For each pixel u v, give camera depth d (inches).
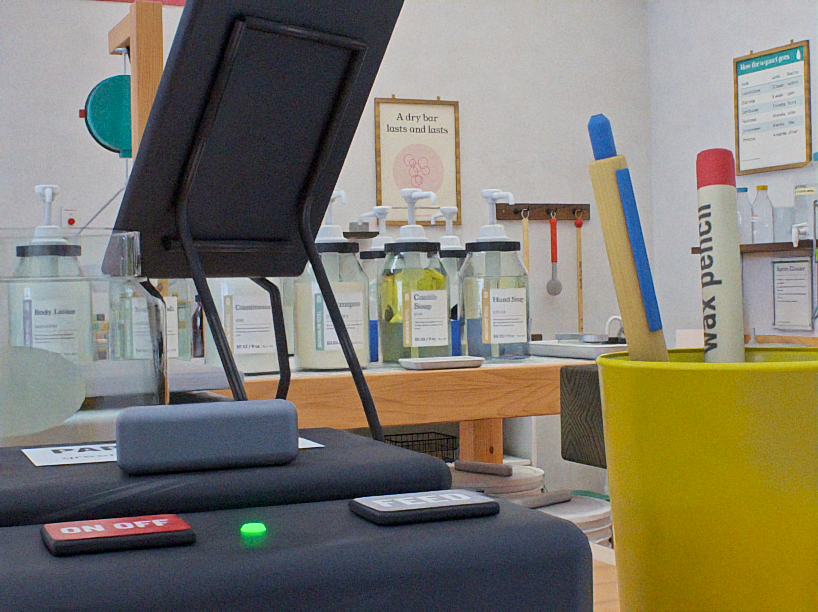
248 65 22.26
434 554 7.96
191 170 22.20
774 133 198.11
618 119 225.63
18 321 91.35
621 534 11.87
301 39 22.89
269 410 10.06
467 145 213.61
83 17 187.97
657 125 226.60
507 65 216.62
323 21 23.08
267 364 97.52
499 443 138.67
